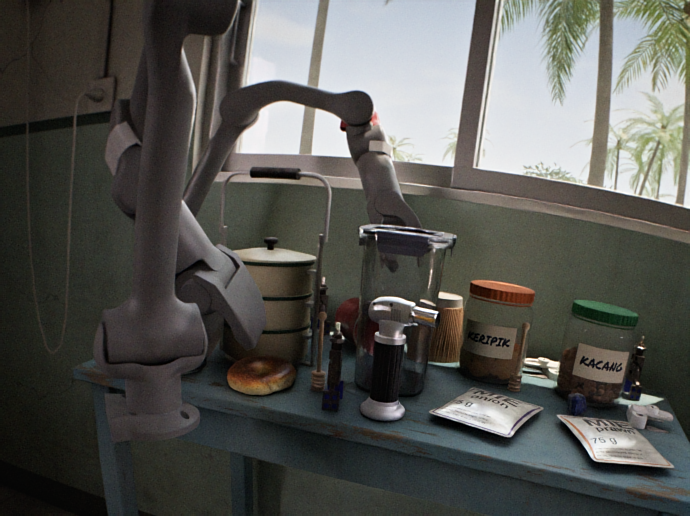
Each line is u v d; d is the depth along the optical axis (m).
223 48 1.011
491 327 0.868
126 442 0.849
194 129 1.062
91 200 1.191
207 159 0.941
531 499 0.685
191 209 0.985
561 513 0.681
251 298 0.695
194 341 0.581
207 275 0.628
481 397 0.758
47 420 1.515
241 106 0.887
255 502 1.406
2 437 1.615
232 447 0.772
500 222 0.999
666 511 0.617
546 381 0.969
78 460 1.538
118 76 1.045
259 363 0.780
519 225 0.992
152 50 0.367
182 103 0.409
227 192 1.104
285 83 0.891
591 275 0.994
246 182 1.086
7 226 1.287
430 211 1.023
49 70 1.073
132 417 0.569
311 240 1.104
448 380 0.898
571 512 0.677
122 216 1.188
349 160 1.088
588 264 0.987
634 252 0.956
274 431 0.743
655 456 0.677
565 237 0.979
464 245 1.033
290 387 0.781
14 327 1.416
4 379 1.509
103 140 1.119
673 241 0.928
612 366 0.837
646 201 0.945
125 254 1.226
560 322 1.044
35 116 1.133
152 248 0.492
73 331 1.358
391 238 0.680
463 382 0.898
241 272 0.684
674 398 1.040
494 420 0.708
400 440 0.670
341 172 1.102
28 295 1.356
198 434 0.780
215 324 0.725
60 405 1.475
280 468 1.344
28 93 1.082
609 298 1.001
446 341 0.977
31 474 1.635
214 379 0.777
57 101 1.103
